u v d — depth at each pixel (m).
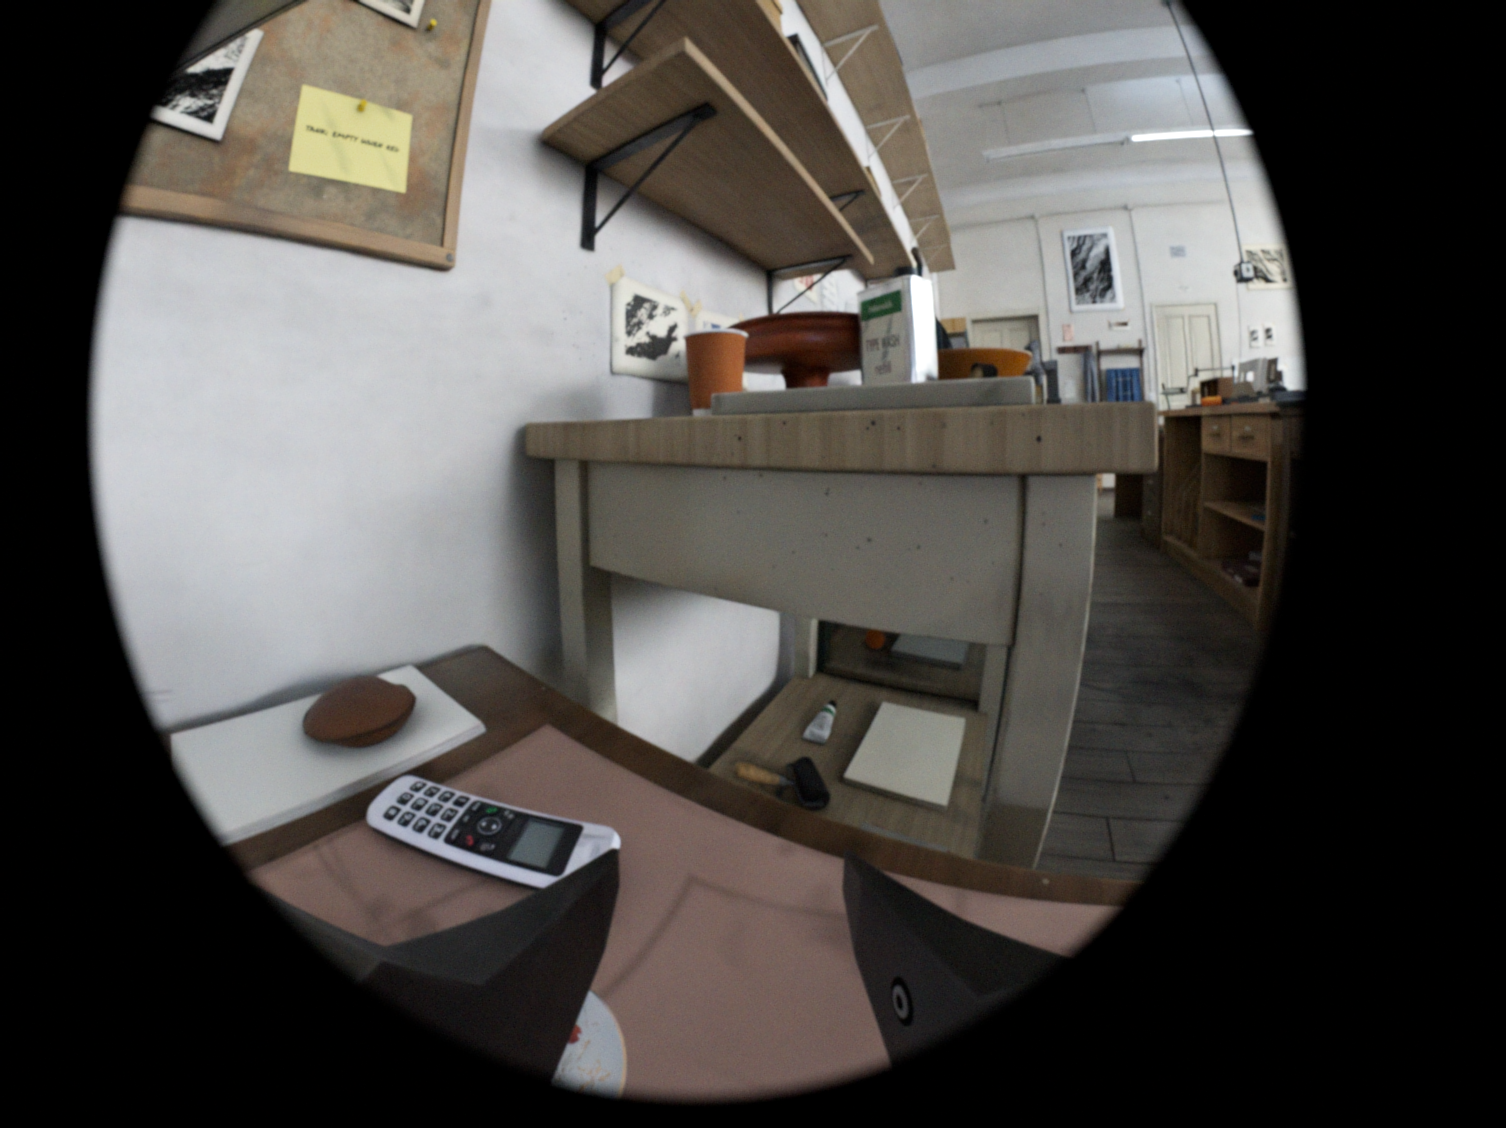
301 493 0.350
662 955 0.152
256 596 0.304
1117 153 4.023
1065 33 2.651
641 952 0.153
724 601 0.976
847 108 2.129
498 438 0.545
